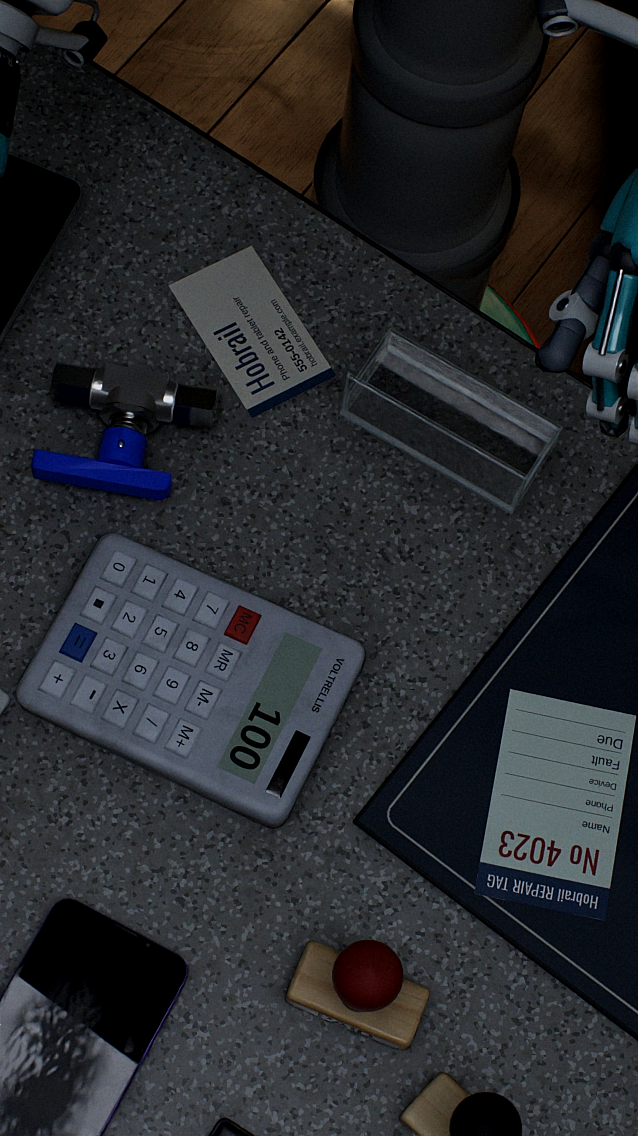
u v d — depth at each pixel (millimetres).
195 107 2214
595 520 1054
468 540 1048
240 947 963
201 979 957
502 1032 958
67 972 943
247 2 2270
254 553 1037
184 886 972
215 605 1005
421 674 1020
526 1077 951
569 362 602
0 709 988
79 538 1033
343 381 1076
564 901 979
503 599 1037
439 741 1004
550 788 999
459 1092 929
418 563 1041
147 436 1056
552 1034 959
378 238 1568
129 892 969
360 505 1050
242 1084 940
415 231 1543
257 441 1059
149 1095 935
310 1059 947
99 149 1117
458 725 1008
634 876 986
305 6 2274
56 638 999
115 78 1135
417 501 1054
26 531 1032
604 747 1009
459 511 1053
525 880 982
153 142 1121
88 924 952
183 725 981
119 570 1011
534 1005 963
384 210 1529
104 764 991
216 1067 942
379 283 1098
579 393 1083
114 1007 939
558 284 2166
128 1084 928
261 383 1071
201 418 1042
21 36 903
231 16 2262
